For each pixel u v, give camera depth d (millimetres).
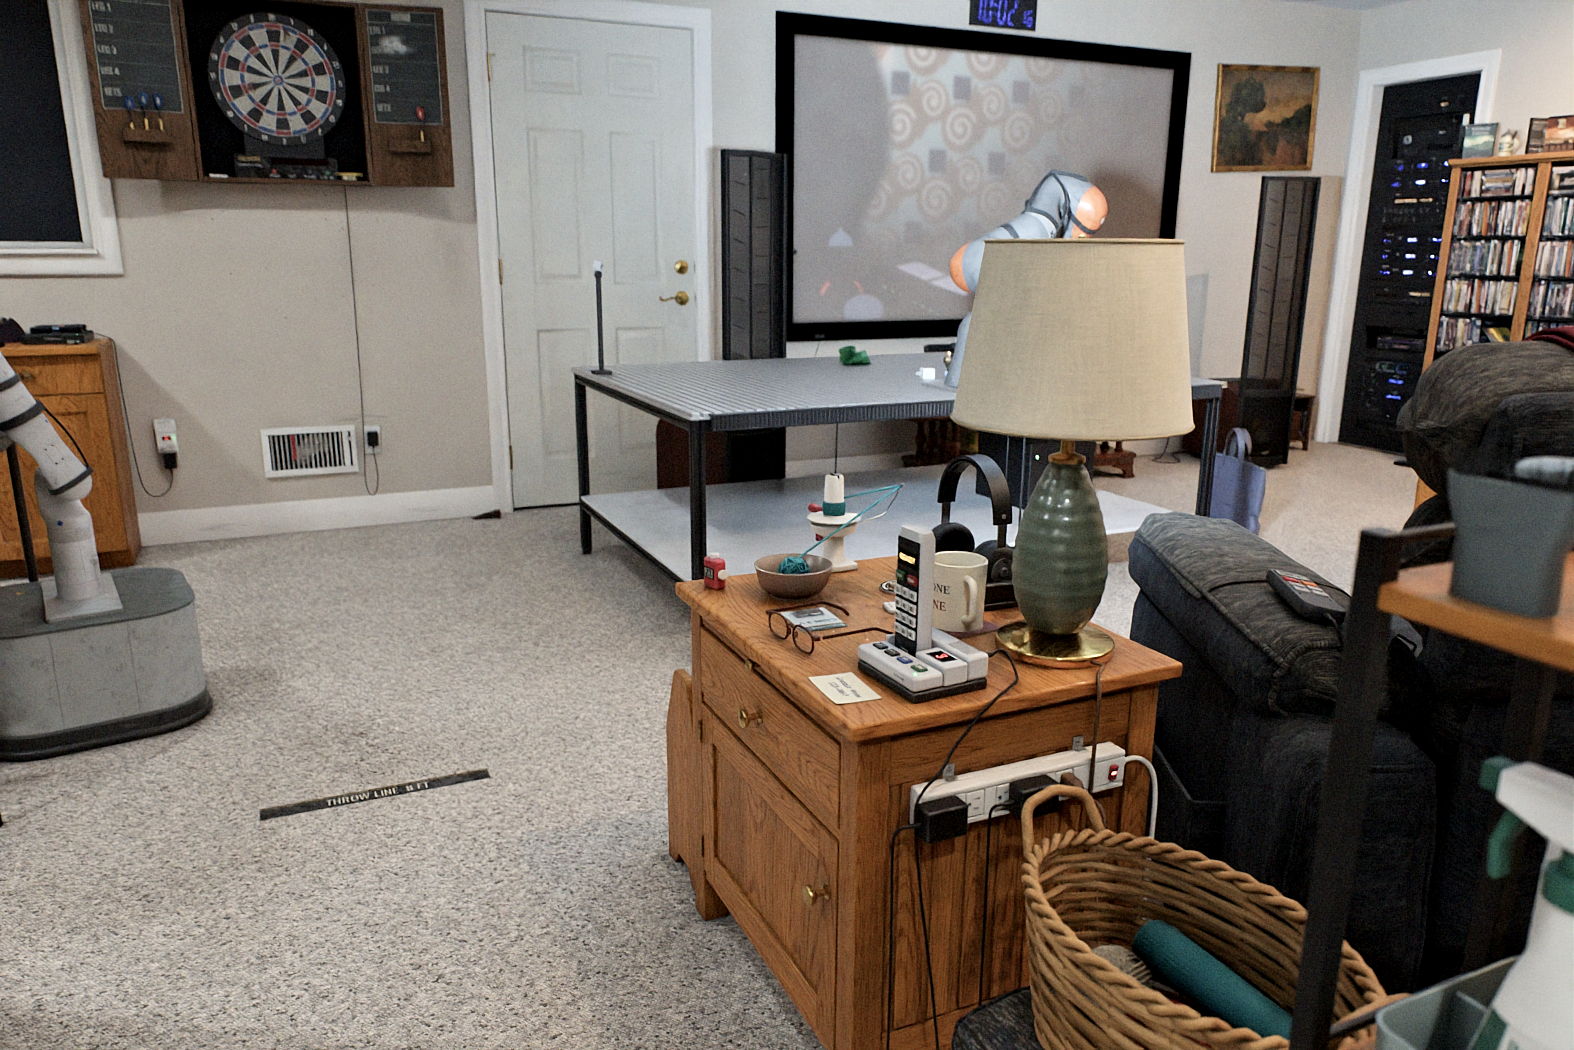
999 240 1333
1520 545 587
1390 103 6243
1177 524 1907
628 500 4060
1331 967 716
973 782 1352
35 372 3683
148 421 4200
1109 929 1208
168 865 2070
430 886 2007
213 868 2061
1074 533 1416
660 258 4903
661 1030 1640
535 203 4627
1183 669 1714
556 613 3512
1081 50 5495
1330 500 5173
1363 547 654
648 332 4957
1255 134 6111
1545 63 5402
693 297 4993
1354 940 1334
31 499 3762
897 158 5242
